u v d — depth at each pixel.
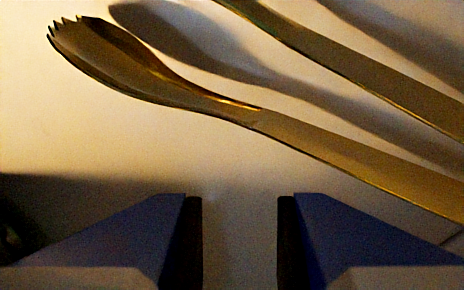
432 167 0.214
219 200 0.251
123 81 0.224
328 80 0.215
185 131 0.244
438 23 0.195
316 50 0.196
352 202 0.230
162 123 0.246
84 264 0.070
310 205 0.094
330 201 0.097
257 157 0.237
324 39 0.202
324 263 0.070
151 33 0.232
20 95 0.266
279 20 0.198
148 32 0.232
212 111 0.218
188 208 0.098
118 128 0.254
